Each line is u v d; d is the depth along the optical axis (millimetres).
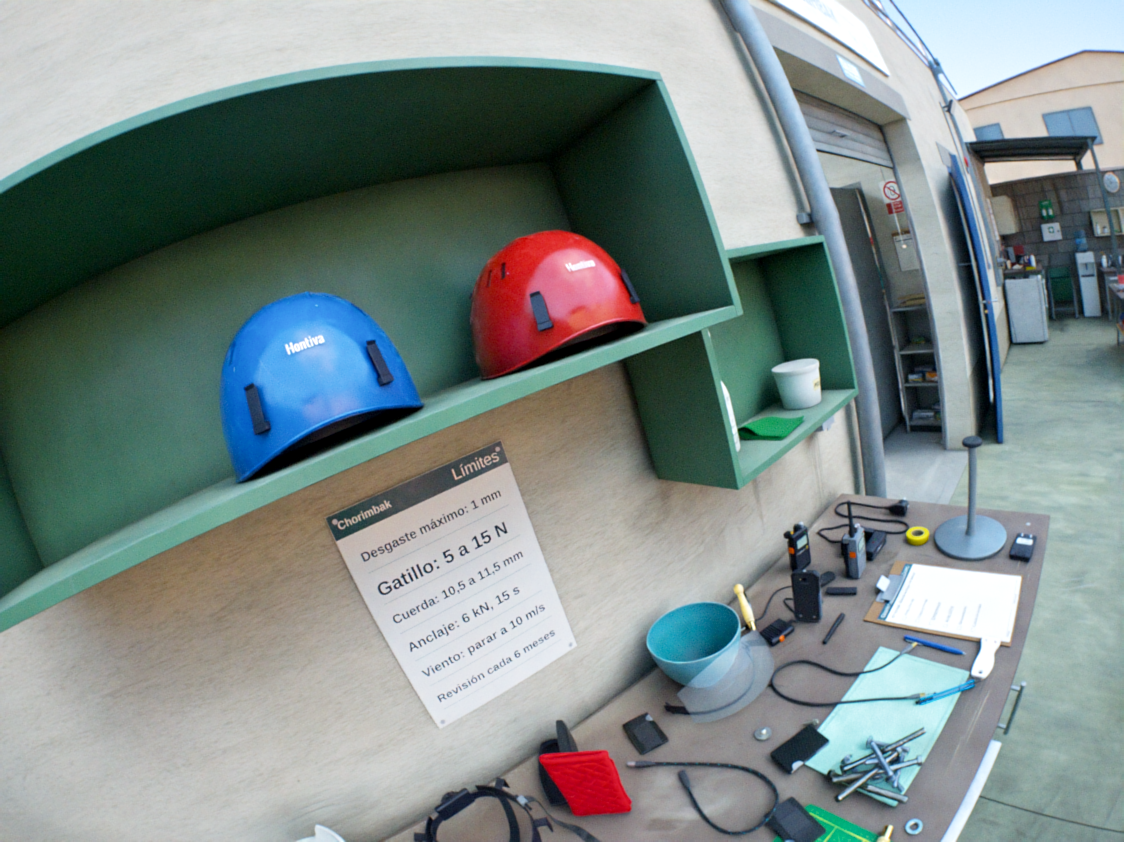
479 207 699
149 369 463
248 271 528
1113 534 1270
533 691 817
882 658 706
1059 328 4179
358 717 647
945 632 679
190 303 488
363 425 545
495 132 574
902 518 1092
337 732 627
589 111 584
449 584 727
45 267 303
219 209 454
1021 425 2640
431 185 656
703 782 624
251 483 353
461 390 552
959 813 410
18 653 339
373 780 653
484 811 676
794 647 846
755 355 1063
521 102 504
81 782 362
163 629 493
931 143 2517
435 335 675
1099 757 571
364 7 583
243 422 354
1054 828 506
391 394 411
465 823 654
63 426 394
